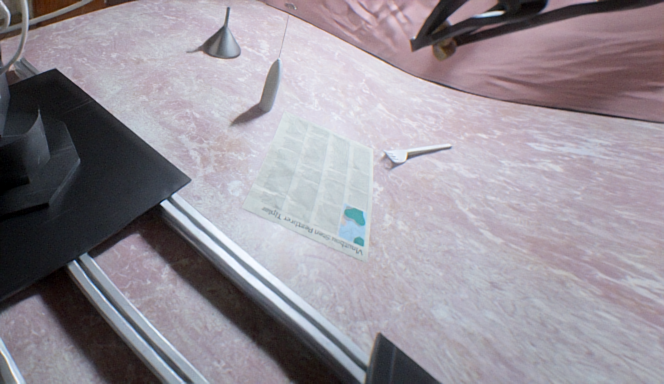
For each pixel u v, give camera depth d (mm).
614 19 605
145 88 687
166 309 341
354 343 291
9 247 361
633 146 567
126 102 648
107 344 306
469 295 336
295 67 782
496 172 497
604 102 645
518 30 278
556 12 263
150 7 1059
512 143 563
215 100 659
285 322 305
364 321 307
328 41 939
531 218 427
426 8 732
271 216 440
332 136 575
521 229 411
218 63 777
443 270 355
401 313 314
